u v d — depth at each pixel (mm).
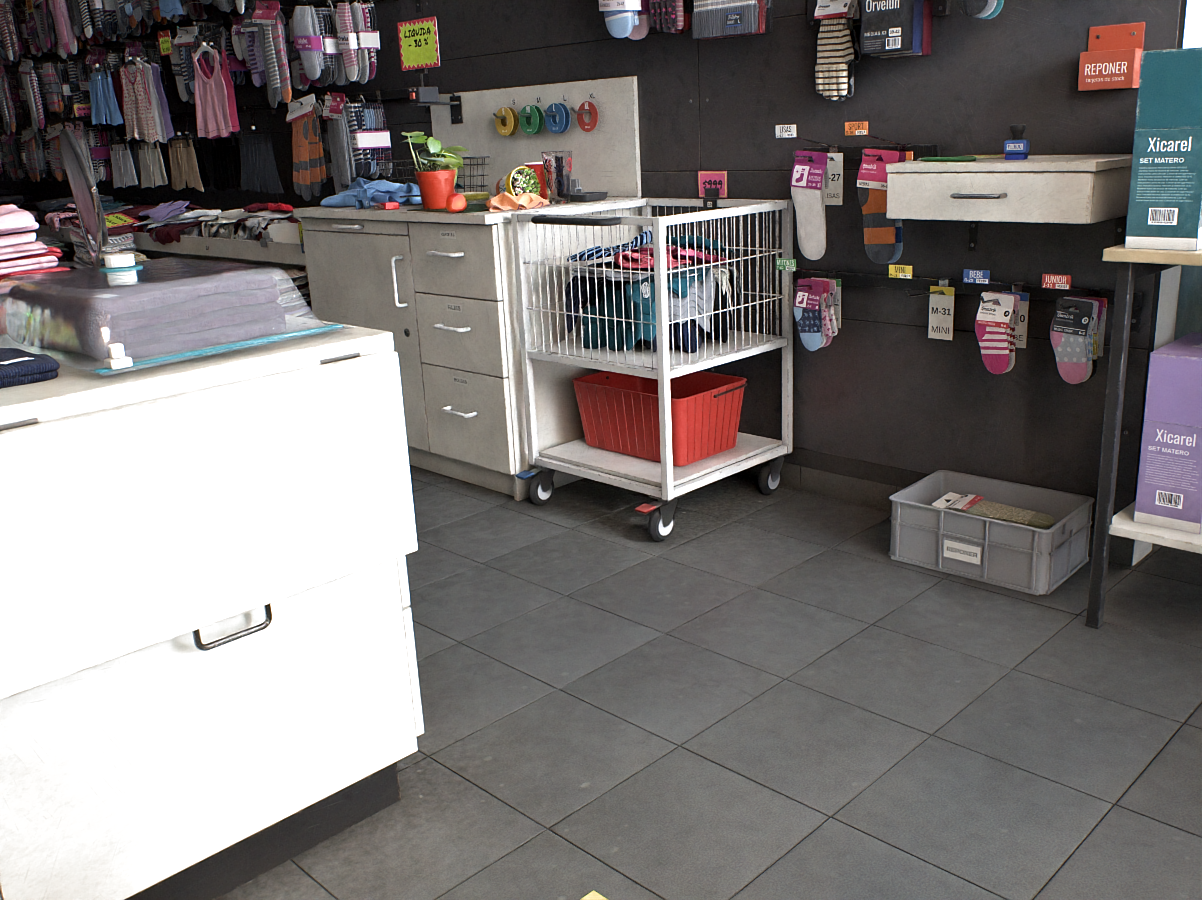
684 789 1706
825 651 2124
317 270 3515
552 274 3023
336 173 4055
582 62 3259
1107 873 1470
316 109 4061
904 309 2692
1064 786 1664
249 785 1513
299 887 1523
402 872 1544
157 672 1388
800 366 2957
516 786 1735
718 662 2102
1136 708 1871
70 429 1219
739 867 1520
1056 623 2191
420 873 1541
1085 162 2019
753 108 2867
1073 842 1536
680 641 2195
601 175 3290
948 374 2649
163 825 1430
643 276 2681
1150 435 2053
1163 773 1683
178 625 1351
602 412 2950
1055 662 2037
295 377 1408
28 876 1314
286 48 4152
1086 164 2018
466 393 3098
